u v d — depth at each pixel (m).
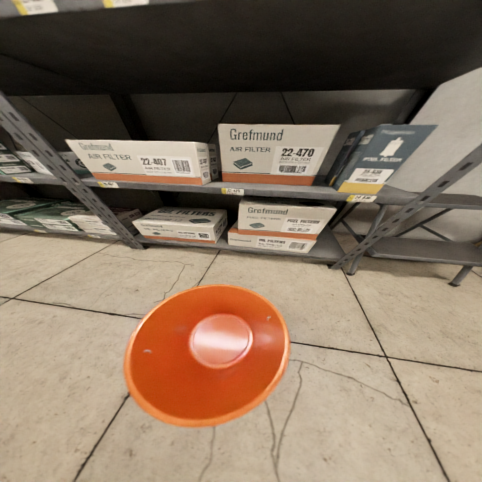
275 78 0.419
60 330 0.469
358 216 0.930
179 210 0.814
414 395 0.359
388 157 0.337
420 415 0.332
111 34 0.269
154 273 0.690
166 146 0.388
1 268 0.697
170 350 0.346
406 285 0.659
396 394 0.360
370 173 0.370
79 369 0.388
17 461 0.273
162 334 0.336
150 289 0.611
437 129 0.558
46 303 0.548
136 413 0.326
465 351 0.442
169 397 0.221
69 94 0.590
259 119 0.605
